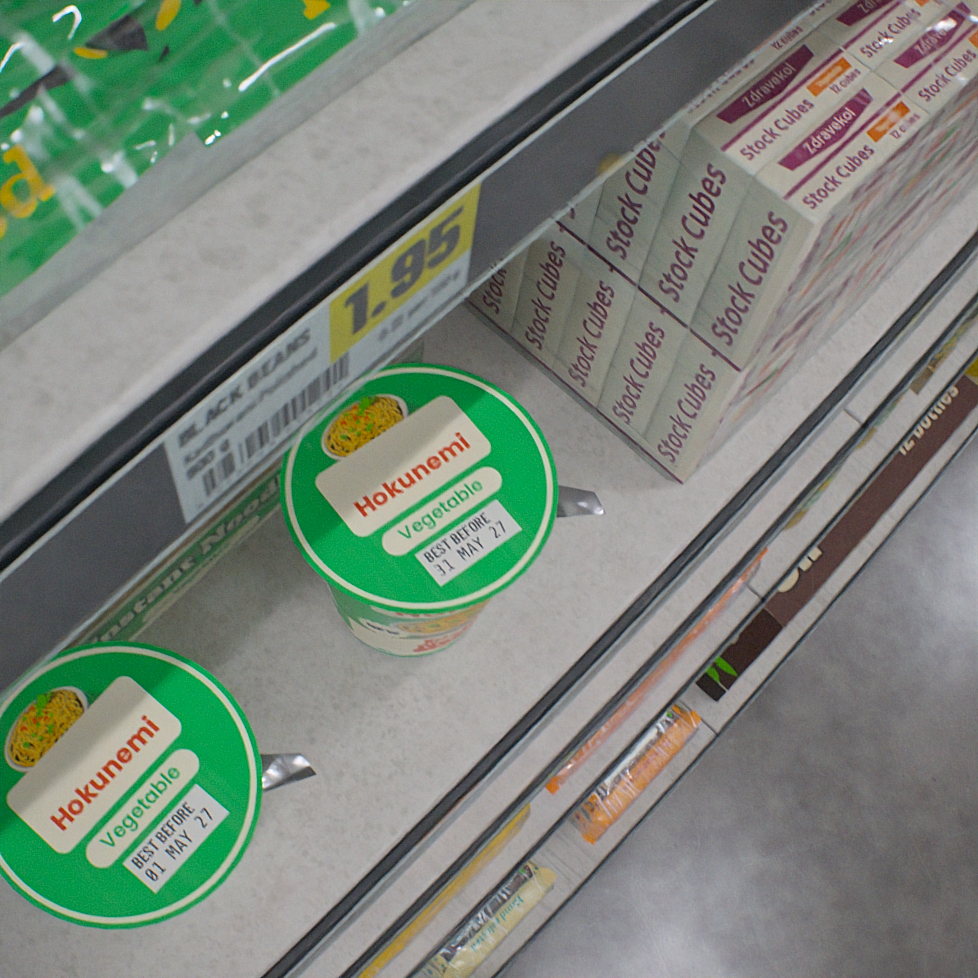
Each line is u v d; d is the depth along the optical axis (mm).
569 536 571
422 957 1136
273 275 213
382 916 823
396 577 444
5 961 476
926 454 1476
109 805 404
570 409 596
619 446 590
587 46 241
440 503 457
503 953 1486
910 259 649
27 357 203
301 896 499
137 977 479
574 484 581
